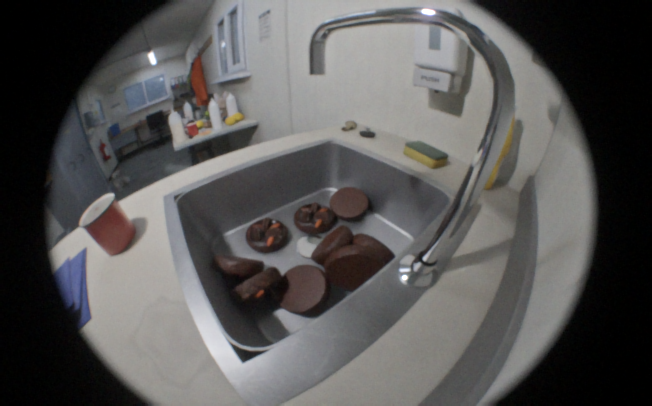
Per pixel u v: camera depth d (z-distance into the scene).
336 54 0.541
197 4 0.791
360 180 0.481
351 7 0.360
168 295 0.167
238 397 0.094
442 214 0.271
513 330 0.079
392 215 0.446
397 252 0.392
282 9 0.530
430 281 0.178
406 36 0.337
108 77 1.622
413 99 0.455
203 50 1.595
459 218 0.125
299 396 0.101
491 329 0.106
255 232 0.388
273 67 0.841
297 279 0.304
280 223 0.429
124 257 0.199
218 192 0.377
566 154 0.122
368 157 0.431
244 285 0.250
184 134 1.064
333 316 0.163
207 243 0.386
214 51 1.358
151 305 0.152
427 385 0.098
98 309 0.121
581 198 0.071
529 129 0.246
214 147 2.137
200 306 0.162
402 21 0.075
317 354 0.133
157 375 0.089
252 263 0.298
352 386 0.109
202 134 1.116
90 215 0.178
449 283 0.182
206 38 1.382
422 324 0.150
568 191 0.103
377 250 0.301
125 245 0.209
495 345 0.080
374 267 0.276
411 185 0.374
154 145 3.359
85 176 1.069
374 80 0.509
